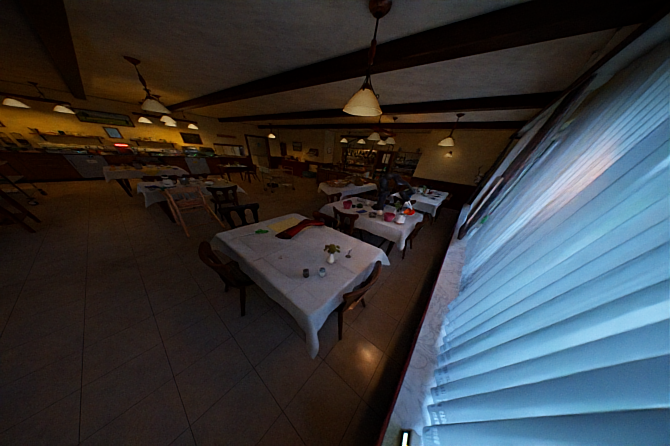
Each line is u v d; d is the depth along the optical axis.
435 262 2.323
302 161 7.884
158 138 5.429
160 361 1.046
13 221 2.017
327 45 1.299
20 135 3.831
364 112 1.312
